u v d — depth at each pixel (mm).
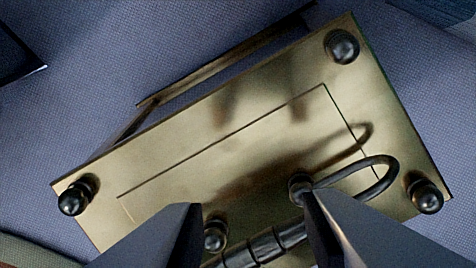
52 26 226
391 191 136
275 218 139
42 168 244
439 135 230
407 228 65
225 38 224
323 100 130
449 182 235
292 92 131
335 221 73
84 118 236
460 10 177
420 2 179
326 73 129
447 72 222
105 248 145
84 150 240
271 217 139
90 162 139
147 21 223
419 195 129
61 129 238
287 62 129
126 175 139
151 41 226
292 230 113
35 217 250
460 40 219
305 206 94
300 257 143
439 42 219
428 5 179
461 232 241
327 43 126
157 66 228
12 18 226
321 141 133
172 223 82
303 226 112
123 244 72
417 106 227
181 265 69
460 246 243
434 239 243
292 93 131
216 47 225
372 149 134
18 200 249
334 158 134
